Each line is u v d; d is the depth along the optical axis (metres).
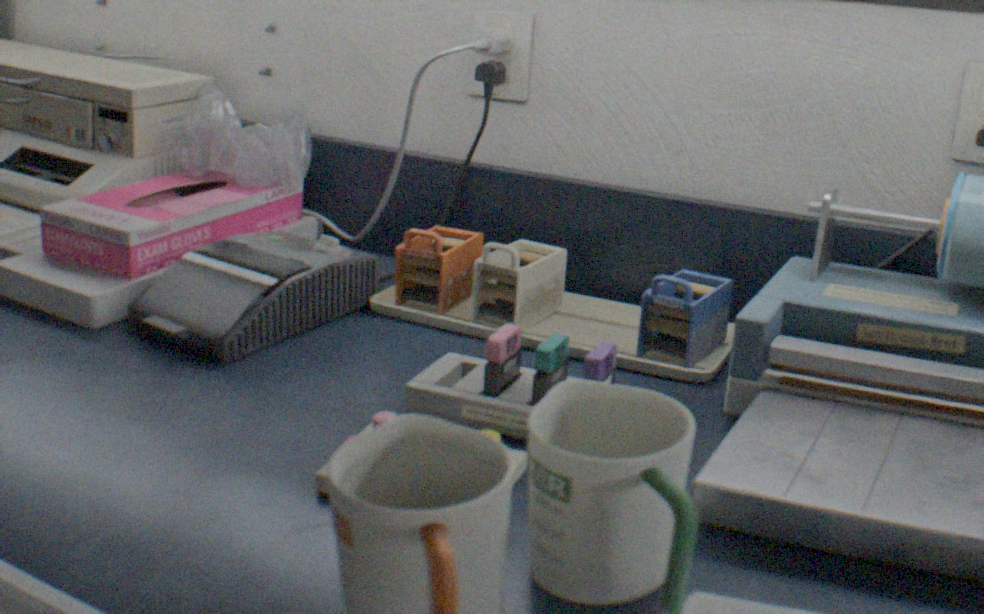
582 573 0.528
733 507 0.611
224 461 0.642
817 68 0.955
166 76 1.117
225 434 0.679
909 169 0.936
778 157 0.973
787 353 0.763
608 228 1.013
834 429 0.702
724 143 0.988
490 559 0.478
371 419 0.731
